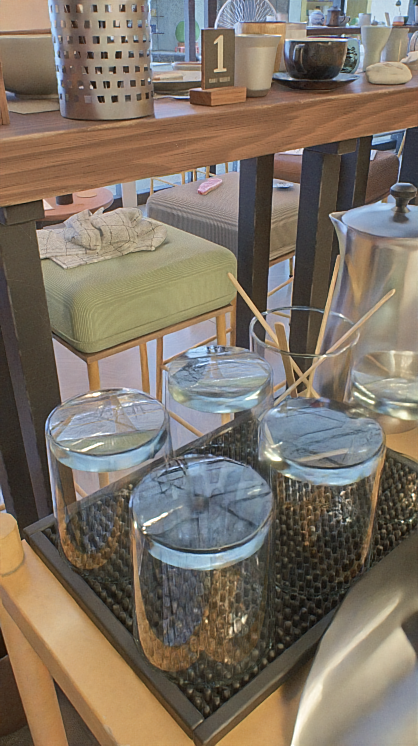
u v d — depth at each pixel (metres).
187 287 1.159
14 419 1.026
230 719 0.287
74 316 1.043
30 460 0.922
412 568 0.353
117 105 0.672
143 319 1.119
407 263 0.430
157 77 0.898
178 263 1.151
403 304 0.447
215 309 1.264
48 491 0.925
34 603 0.356
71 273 1.096
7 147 0.595
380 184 1.937
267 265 1.304
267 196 1.222
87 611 0.344
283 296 2.848
